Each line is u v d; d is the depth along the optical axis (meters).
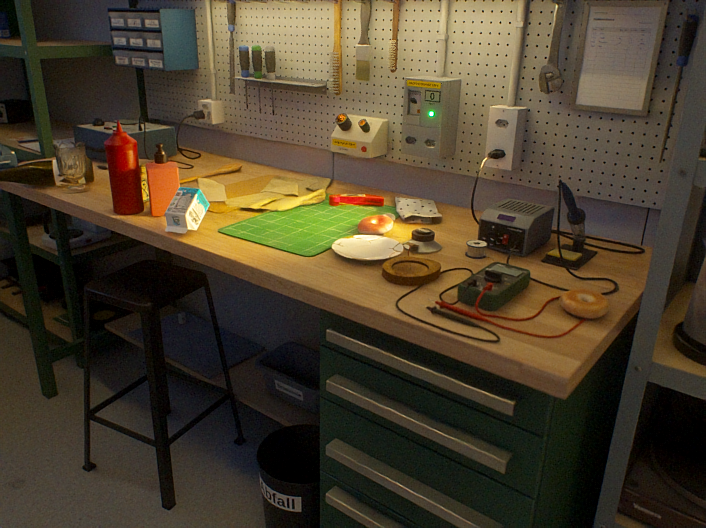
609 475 1.206
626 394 1.137
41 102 2.197
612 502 1.219
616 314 1.126
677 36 1.286
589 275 1.296
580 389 1.135
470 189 1.745
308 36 1.882
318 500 1.596
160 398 1.781
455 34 1.587
